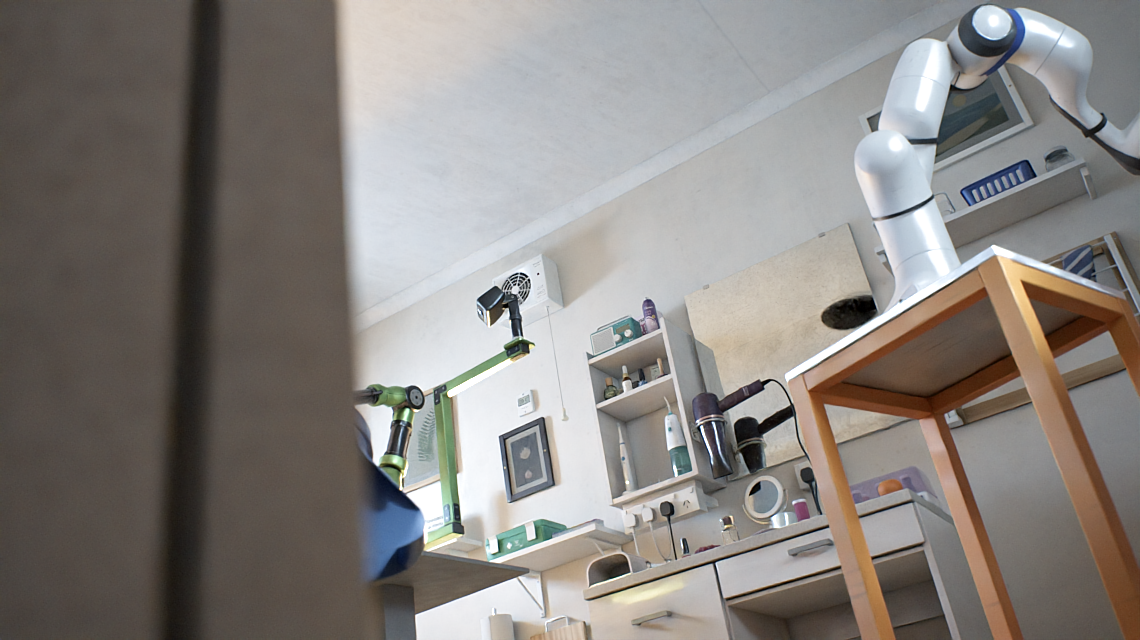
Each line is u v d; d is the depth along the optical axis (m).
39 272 0.265
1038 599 2.470
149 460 0.246
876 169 1.716
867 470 2.832
